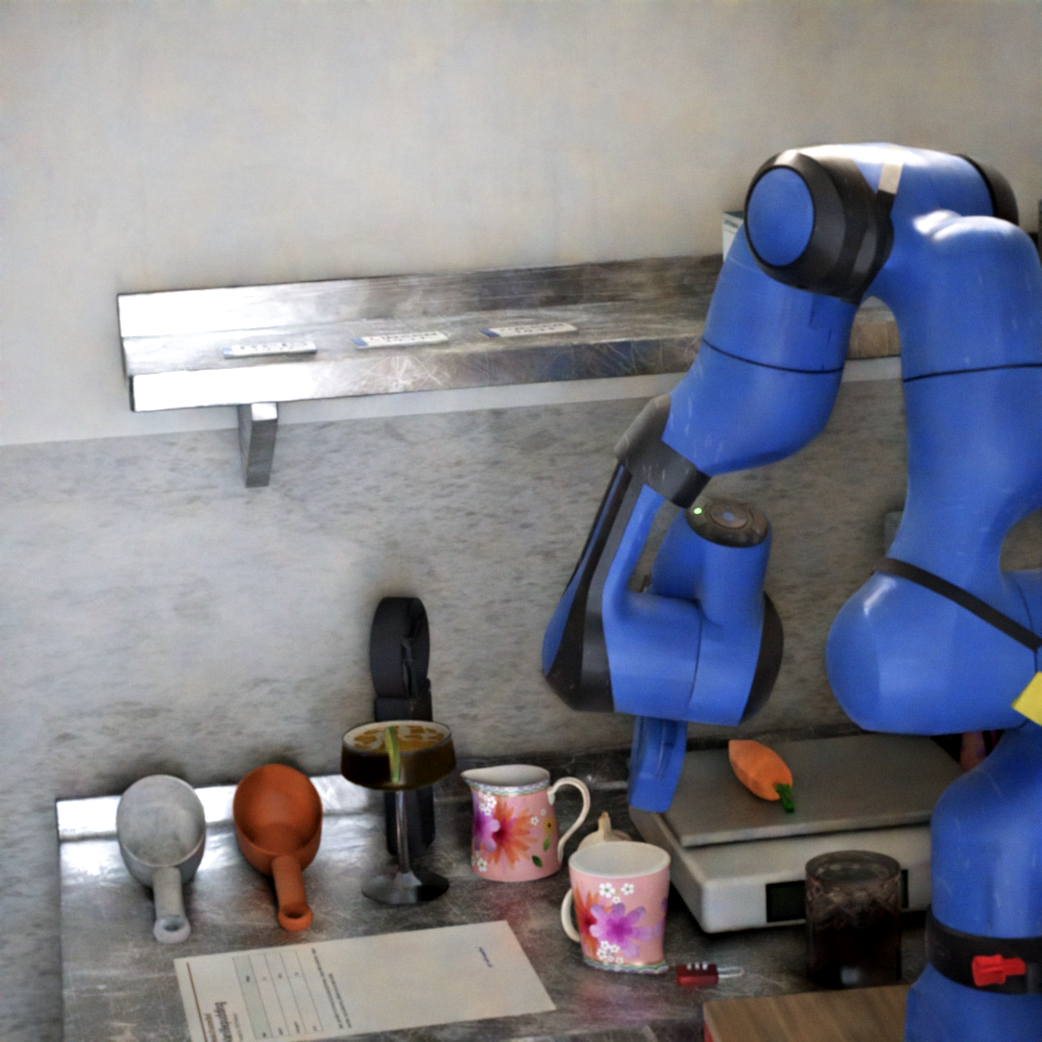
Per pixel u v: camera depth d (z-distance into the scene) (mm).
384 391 2481
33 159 2621
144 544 2719
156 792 2664
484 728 2818
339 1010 2297
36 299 2650
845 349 2086
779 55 2720
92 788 2763
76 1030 2284
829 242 1921
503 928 2462
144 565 2723
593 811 2764
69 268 2649
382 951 2421
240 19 2626
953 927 1947
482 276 2703
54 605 2717
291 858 2564
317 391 2471
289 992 2340
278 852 2645
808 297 2045
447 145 2684
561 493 2779
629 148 2715
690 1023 2249
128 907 2559
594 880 2331
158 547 2722
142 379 2443
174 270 2666
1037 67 2766
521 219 2712
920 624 1874
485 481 2763
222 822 2776
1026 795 1914
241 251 2673
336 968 2388
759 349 2055
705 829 2473
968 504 1885
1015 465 1884
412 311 2699
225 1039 2249
